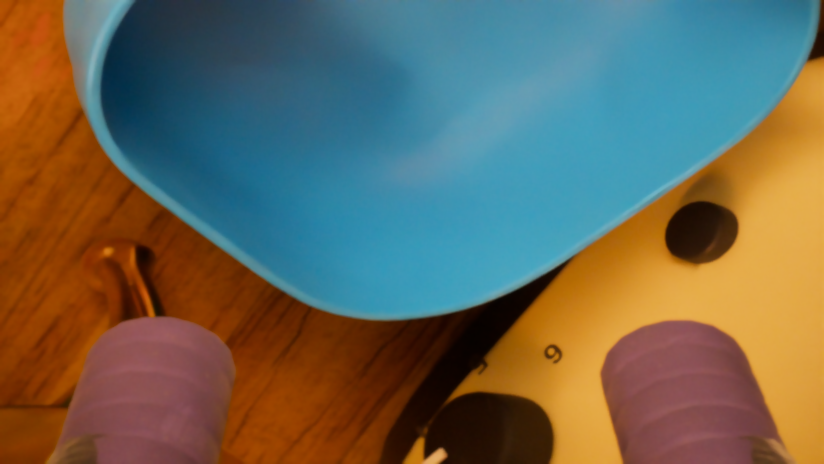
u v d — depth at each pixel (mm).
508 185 321
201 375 172
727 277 322
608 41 328
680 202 338
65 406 254
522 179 321
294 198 316
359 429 378
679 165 308
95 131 257
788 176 325
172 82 300
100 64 251
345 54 317
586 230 308
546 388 341
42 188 315
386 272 309
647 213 342
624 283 339
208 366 174
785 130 333
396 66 322
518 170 323
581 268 348
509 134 327
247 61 309
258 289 346
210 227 274
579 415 333
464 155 327
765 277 317
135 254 315
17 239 319
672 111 317
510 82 328
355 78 320
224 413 173
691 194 337
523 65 328
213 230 275
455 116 328
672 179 307
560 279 351
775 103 306
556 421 336
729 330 317
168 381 168
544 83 328
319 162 322
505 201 319
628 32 327
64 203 318
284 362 359
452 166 326
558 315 347
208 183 296
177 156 292
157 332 177
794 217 319
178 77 301
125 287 307
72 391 280
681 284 329
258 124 314
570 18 328
